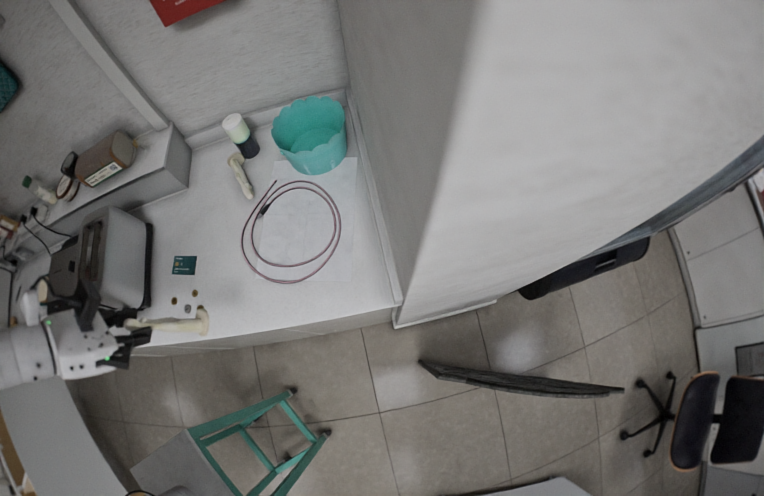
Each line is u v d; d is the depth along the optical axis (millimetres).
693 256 1292
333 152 719
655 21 53
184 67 576
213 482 506
